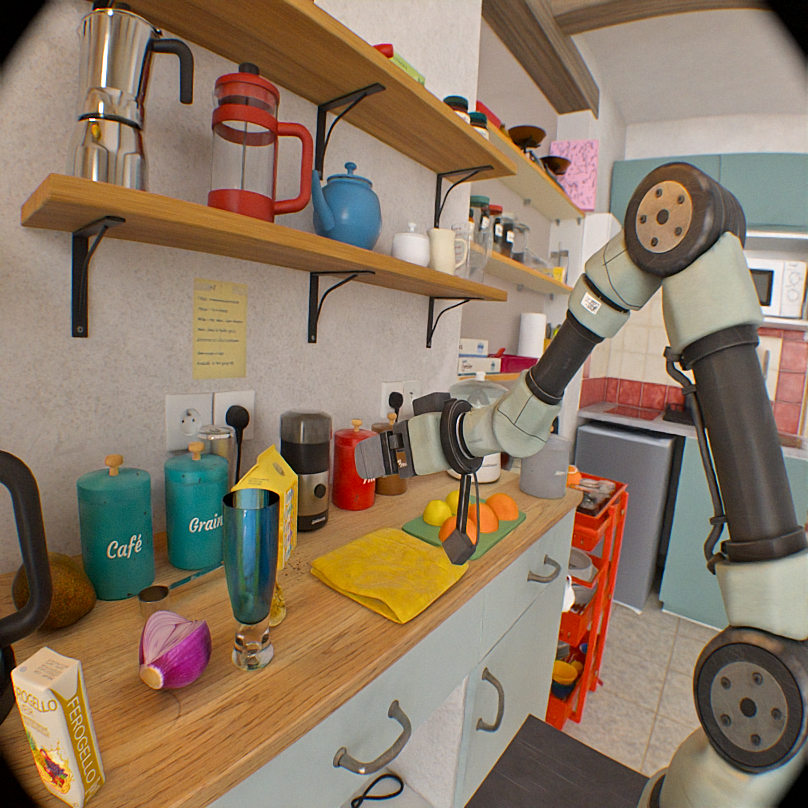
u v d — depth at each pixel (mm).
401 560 679
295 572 646
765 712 207
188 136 671
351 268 796
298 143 841
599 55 2138
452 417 453
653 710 1653
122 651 445
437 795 809
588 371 2641
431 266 1059
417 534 784
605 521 1339
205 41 643
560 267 2129
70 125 535
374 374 1108
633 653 2003
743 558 237
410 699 575
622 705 1683
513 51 1790
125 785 303
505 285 2020
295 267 844
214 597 565
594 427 2508
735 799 211
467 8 1223
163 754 338
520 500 1021
